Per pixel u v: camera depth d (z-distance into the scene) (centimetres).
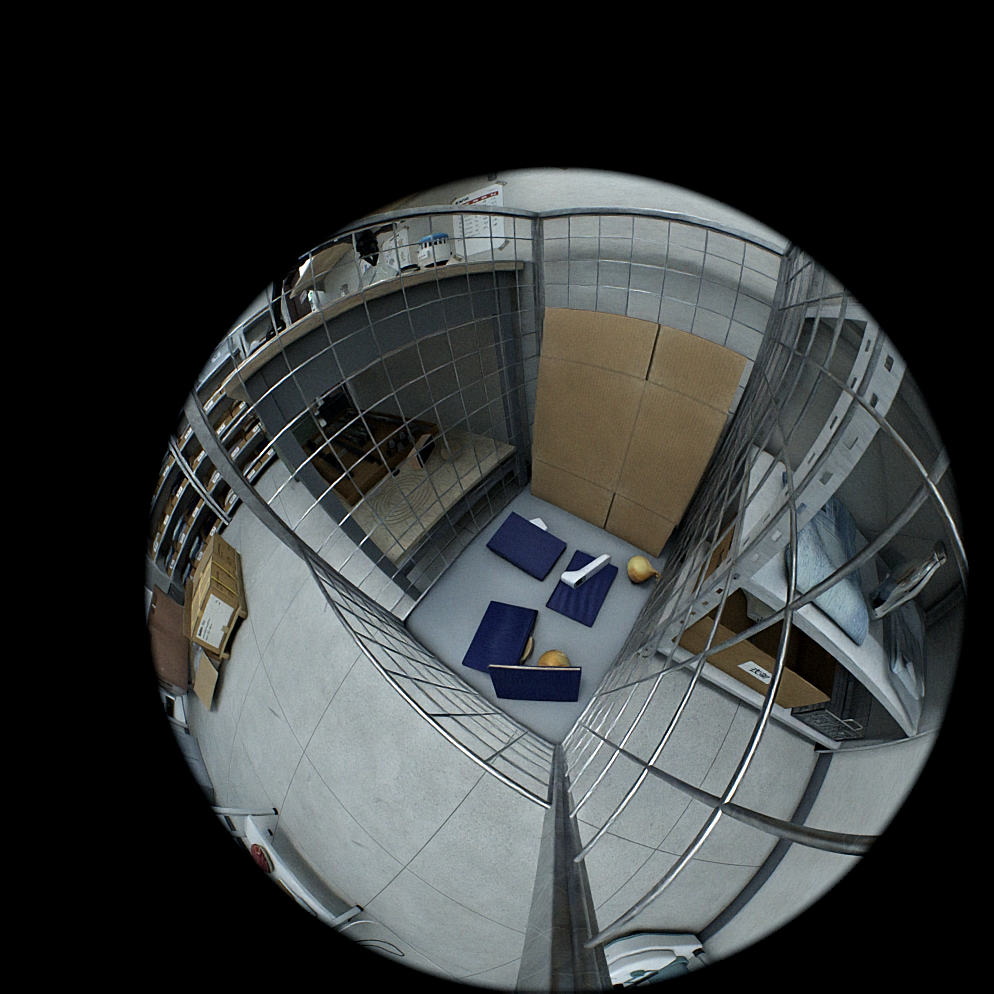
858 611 23.1
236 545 108.2
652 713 70.1
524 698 58.5
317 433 116.5
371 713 68.1
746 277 15.1
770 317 18.5
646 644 35.6
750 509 36.6
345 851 37.8
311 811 43.2
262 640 75.5
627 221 14.0
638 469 61.1
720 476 41.6
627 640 64.8
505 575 74.5
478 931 27.4
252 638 75.2
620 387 48.5
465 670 62.6
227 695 55.7
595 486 72.0
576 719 57.4
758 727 5.5
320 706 66.5
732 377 33.3
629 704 71.7
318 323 13.9
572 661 63.8
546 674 52.2
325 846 35.4
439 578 74.2
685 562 39.4
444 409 104.5
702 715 68.6
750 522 35.2
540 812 57.0
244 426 95.8
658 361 39.6
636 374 44.3
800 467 17.7
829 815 25.9
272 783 42.5
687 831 50.4
